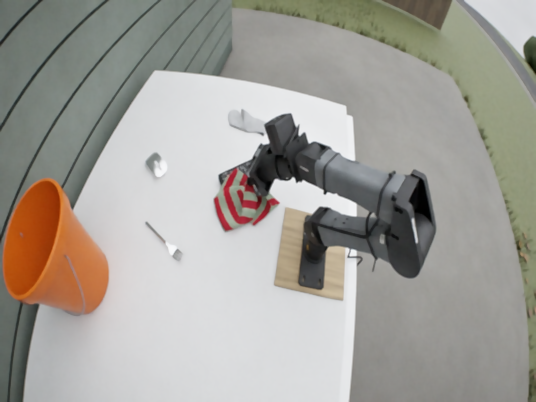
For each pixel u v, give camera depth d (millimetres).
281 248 657
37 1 311
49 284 310
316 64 2530
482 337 1237
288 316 582
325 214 529
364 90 2398
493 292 1411
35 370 376
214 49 1974
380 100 2352
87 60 629
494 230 1716
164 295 572
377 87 2470
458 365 1158
